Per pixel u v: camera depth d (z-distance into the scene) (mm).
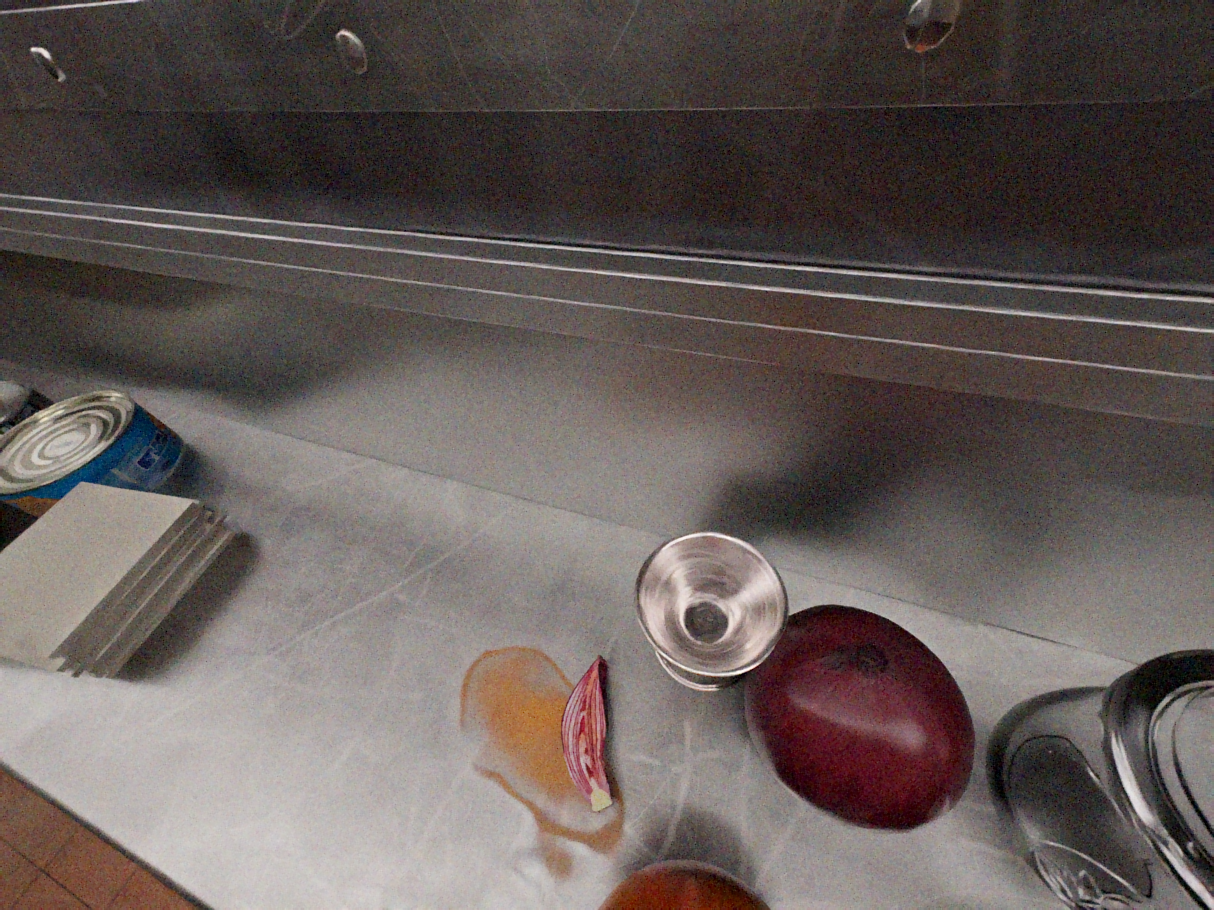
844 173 99
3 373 478
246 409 362
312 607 280
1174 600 179
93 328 341
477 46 105
